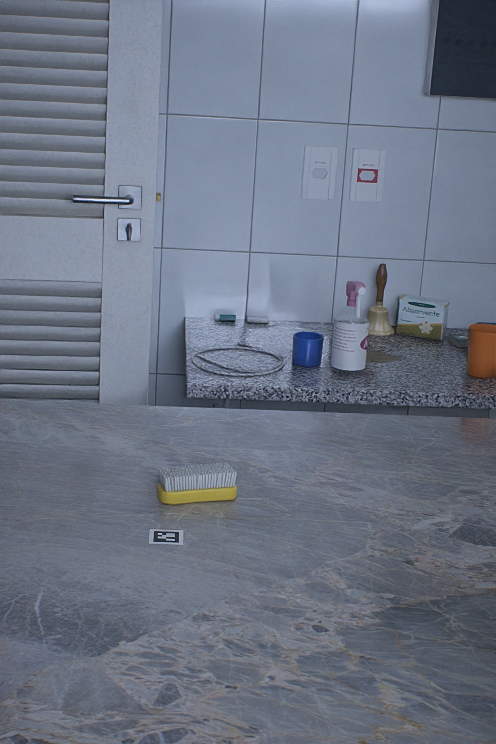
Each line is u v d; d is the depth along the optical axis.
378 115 2.876
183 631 1.620
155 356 3.019
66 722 1.412
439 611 1.712
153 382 3.039
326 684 1.520
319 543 1.893
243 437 2.299
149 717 1.431
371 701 1.490
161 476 2.002
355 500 2.055
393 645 1.618
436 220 2.958
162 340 3.008
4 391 2.866
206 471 2.014
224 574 1.778
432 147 2.906
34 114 2.695
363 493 2.085
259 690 1.498
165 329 3.001
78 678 1.499
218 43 2.809
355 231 2.955
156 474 2.109
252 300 2.991
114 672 1.517
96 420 2.337
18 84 2.655
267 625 1.647
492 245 2.984
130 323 2.835
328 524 1.960
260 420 2.391
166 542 1.864
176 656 1.560
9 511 1.935
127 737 1.392
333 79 2.847
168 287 2.970
